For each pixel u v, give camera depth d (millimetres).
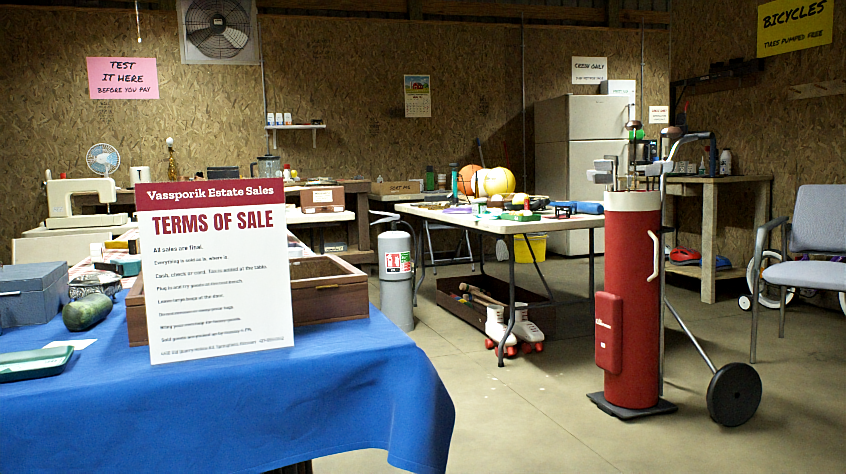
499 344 3047
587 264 5883
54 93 5259
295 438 950
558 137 6215
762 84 4268
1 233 5248
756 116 4335
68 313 1118
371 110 6130
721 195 4692
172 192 896
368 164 6179
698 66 4819
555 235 6412
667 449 2141
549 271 5591
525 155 6713
